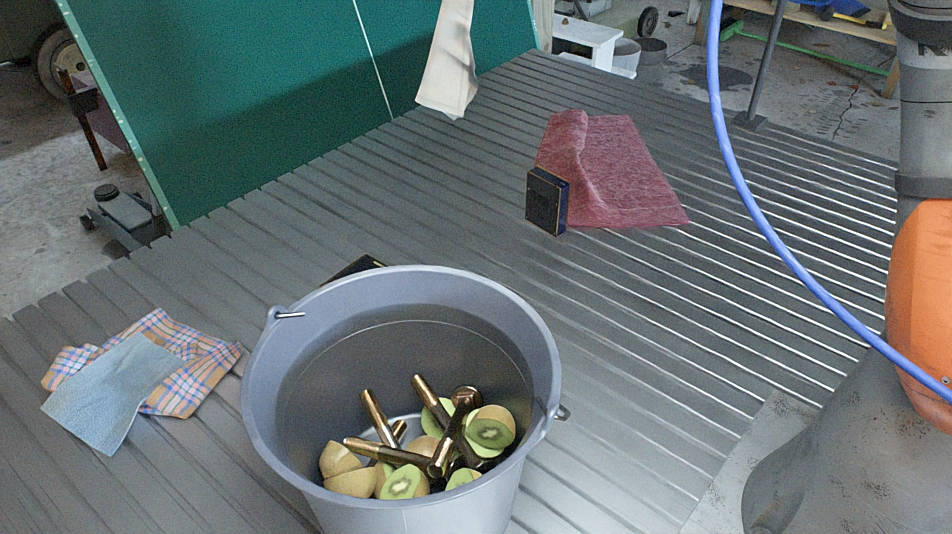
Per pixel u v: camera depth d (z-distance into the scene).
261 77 1.819
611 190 1.306
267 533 0.790
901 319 0.479
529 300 1.082
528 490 0.819
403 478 0.740
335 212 1.269
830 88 3.539
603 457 0.853
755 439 0.851
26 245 2.554
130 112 1.607
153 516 0.794
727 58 3.838
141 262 1.154
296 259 1.157
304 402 0.759
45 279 2.403
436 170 1.373
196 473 0.838
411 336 0.823
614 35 2.792
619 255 1.161
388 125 1.518
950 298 0.439
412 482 0.726
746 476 0.811
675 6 4.488
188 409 0.895
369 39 2.035
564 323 1.036
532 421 0.652
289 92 1.882
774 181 1.342
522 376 0.741
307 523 0.799
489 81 1.690
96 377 0.941
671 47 3.962
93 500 0.810
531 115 1.551
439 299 0.789
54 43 3.170
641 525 0.782
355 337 0.796
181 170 1.710
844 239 1.192
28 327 1.035
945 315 0.443
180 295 1.093
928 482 0.575
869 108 3.366
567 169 1.344
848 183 1.329
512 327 0.745
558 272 1.127
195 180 1.738
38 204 2.762
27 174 2.939
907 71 0.452
